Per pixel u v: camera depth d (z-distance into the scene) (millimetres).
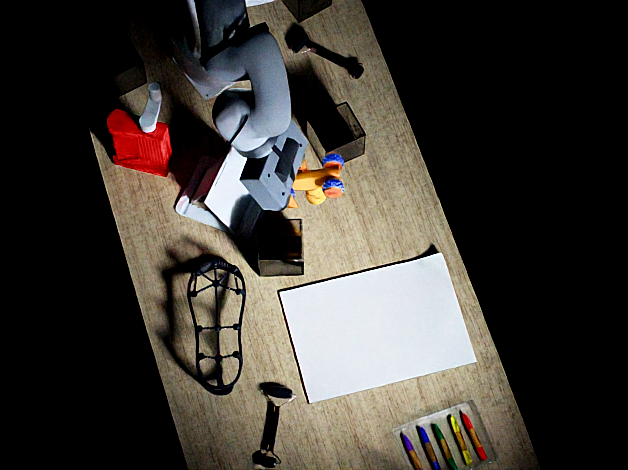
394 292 2773
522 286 3809
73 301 3788
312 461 2651
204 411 2687
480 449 2646
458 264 2801
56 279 3812
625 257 3841
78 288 3674
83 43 2987
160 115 2923
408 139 2904
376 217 2839
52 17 4119
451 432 2673
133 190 2859
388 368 2715
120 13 3014
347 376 2708
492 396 2700
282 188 2586
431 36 4098
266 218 2837
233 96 2478
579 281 3815
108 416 3669
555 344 3747
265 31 2451
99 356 3604
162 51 2979
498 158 3952
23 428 3655
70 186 3915
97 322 3638
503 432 2673
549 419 3670
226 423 2678
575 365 3726
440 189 3915
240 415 2684
